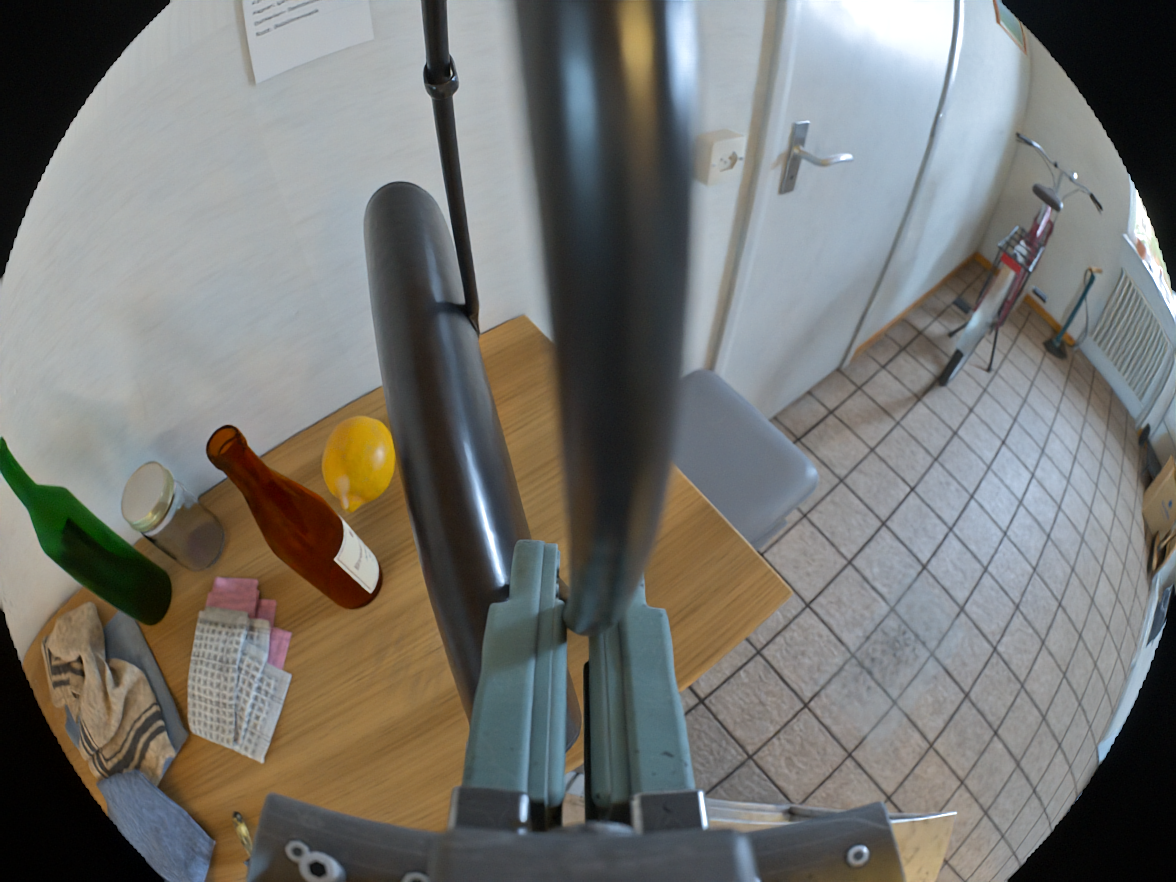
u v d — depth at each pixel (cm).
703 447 89.3
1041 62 100.3
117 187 23.0
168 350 36.8
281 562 45.1
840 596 131.5
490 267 57.1
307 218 38.9
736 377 124.8
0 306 14.5
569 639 41.7
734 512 81.9
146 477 36.5
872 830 5.0
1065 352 193.6
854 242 114.8
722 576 44.7
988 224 221.4
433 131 40.6
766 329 116.5
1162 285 96.9
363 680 38.9
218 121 26.6
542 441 53.5
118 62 11.8
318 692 37.9
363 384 57.1
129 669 33.6
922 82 79.4
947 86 85.1
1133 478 146.7
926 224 143.1
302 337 47.3
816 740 108.3
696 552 46.2
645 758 7.5
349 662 39.8
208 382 42.4
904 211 122.8
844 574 135.3
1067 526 137.3
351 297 48.1
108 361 31.9
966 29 69.7
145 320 33.1
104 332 30.0
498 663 9.2
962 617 123.5
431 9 10.6
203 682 34.5
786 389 157.7
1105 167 107.2
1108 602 113.8
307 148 34.1
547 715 8.3
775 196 80.7
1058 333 207.8
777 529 83.3
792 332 128.3
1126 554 123.9
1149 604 102.0
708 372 100.6
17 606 28.0
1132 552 123.4
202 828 26.9
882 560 137.1
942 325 201.6
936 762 98.5
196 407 42.9
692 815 6.4
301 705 37.0
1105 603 114.1
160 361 36.7
